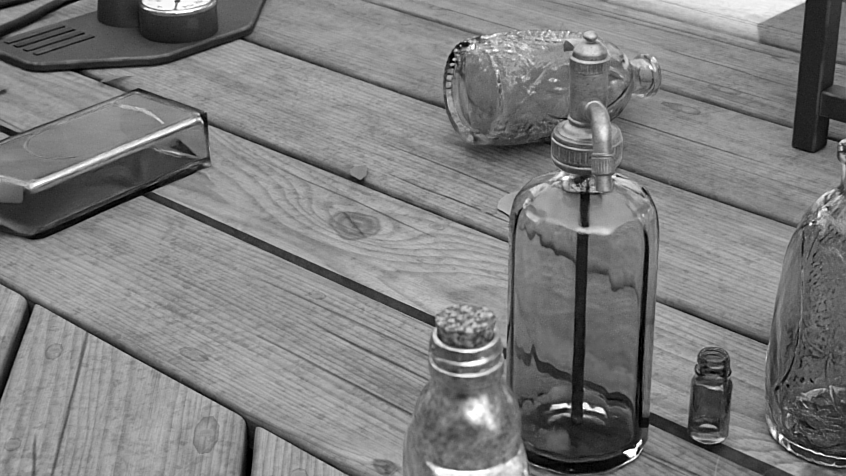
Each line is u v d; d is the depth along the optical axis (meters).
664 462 0.854
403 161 1.201
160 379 0.934
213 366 0.945
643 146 1.220
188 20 1.395
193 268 1.054
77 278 1.043
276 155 1.213
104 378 0.936
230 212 1.128
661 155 1.205
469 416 0.594
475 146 1.225
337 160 1.204
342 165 1.196
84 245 1.085
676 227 1.100
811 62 1.178
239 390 0.922
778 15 1.480
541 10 1.498
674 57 1.386
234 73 1.365
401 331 0.979
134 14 1.436
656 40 1.424
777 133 1.239
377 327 0.983
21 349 0.966
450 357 0.588
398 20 1.478
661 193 1.148
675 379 0.929
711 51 1.398
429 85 1.335
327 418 0.895
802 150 1.211
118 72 1.369
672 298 1.013
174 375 0.942
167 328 0.985
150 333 0.980
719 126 1.253
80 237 1.095
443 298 1.016
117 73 1.367
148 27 1.404
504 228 1.101
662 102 1.297
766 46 1.408
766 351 0.954
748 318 0.989
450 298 1.016
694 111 1.279
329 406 0.906
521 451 0.611
